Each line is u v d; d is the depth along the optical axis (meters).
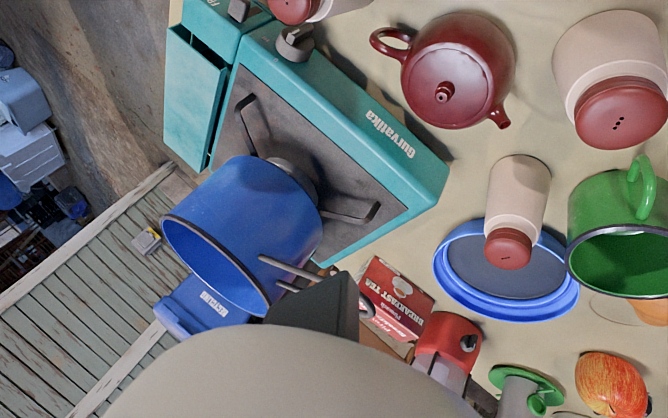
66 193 6.180
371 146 0.296
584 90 0.157
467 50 0.213
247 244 0.275
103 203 5.630
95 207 6.536
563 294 0.354
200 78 0.341
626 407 0.341
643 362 0.365
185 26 0.319
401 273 0.531
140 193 2.280
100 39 1.939
